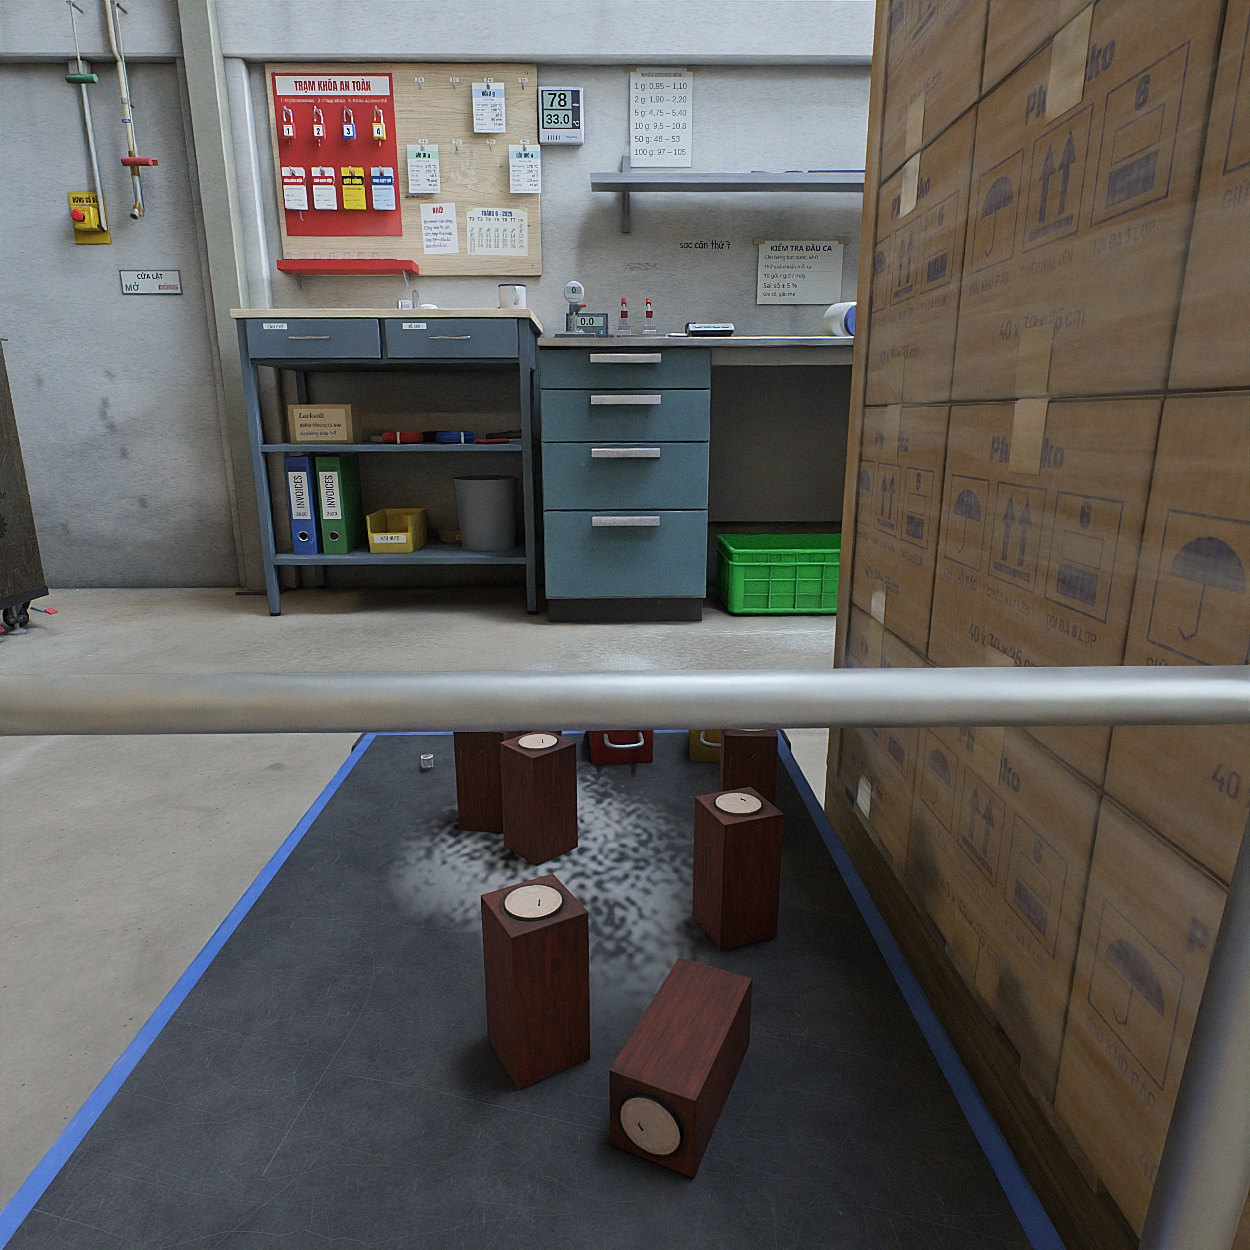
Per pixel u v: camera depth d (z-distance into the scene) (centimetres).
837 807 116.8
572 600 258.0
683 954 67.8
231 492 301.7
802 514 305.5
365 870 80.5
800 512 305.3
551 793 80.6
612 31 265.6
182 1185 47.5
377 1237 44.4
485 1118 51.9
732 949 68.4
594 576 249.7
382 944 69.2
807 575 263.2
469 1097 53.5
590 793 96.9
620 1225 45.0
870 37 267.2
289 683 22.4
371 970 65.9
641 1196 46.7
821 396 295.0
